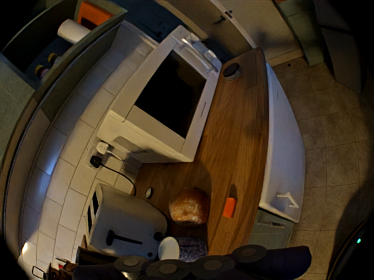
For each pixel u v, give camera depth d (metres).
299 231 0.646
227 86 0.496
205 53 0.508
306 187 0.771
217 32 1.082
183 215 0.278
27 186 0.361
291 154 0.486
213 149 0.396
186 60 0.452
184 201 0.293
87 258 0.252
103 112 0.650
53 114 0.472
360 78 0.397
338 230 0.398
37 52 0.369
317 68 0.996
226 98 0.465
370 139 0.378
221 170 0.338
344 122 0.644
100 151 0.573
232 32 0.865
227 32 0.930
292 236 0.666
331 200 0.558
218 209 0.286
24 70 0.342
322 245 0.441
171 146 0.375
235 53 1.237
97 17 0.443
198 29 1.349
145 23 2.253
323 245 0.434
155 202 0.476
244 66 0.473
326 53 0.796
